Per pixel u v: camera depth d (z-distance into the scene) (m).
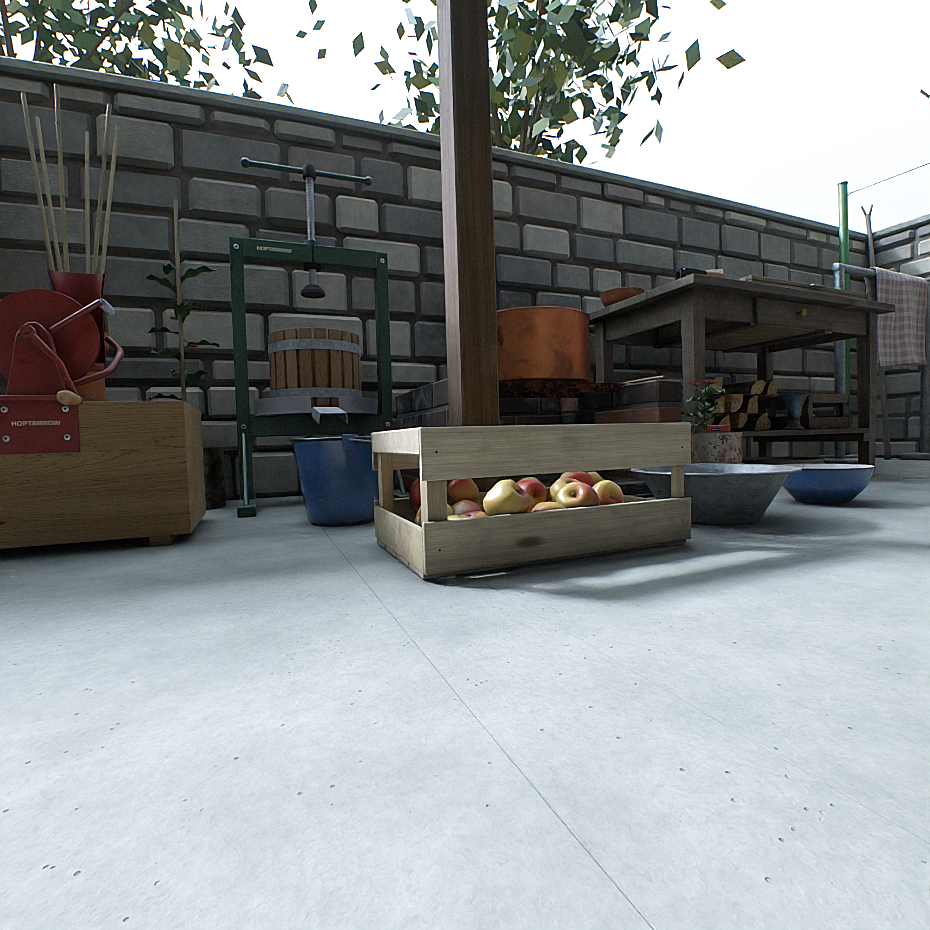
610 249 2.476
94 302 0.983
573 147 5.721
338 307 1.992
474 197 1.080
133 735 0.348
